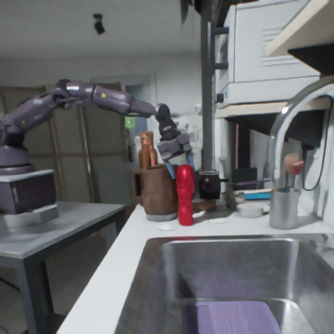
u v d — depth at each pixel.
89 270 2.752
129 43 5.077
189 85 6.015
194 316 0.780
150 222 1.015
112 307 0.543
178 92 6.062
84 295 0.588
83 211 1.248
